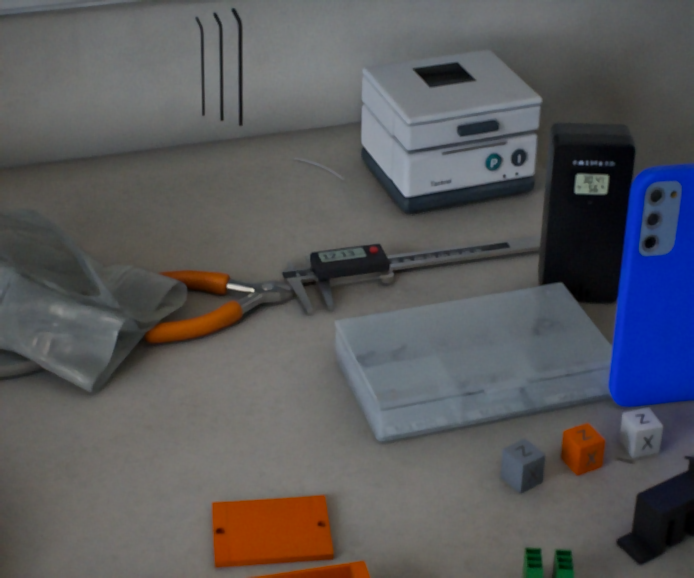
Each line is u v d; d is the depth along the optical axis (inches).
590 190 42.44
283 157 51.71
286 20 51.59
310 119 53.59
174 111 51.77
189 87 51.55
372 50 53.15
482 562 34.64
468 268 45.71
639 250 37.56
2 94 49.54
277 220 47.98
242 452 37.90
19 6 47.76
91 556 34.54
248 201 49.00
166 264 45.55
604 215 42.79
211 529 35.41
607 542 35.31
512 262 46.07
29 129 50.39
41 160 51.02
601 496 36.73
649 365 39.24
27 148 50.67
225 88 52.00
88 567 34.23
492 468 37.56
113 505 36.07
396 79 49.10
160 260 45.74
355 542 35.13
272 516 35.57
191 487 36.70
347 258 44.84
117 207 48.49
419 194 48.02
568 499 36.60
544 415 39.47
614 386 39.37
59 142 50.94
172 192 49.42
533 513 36.14
